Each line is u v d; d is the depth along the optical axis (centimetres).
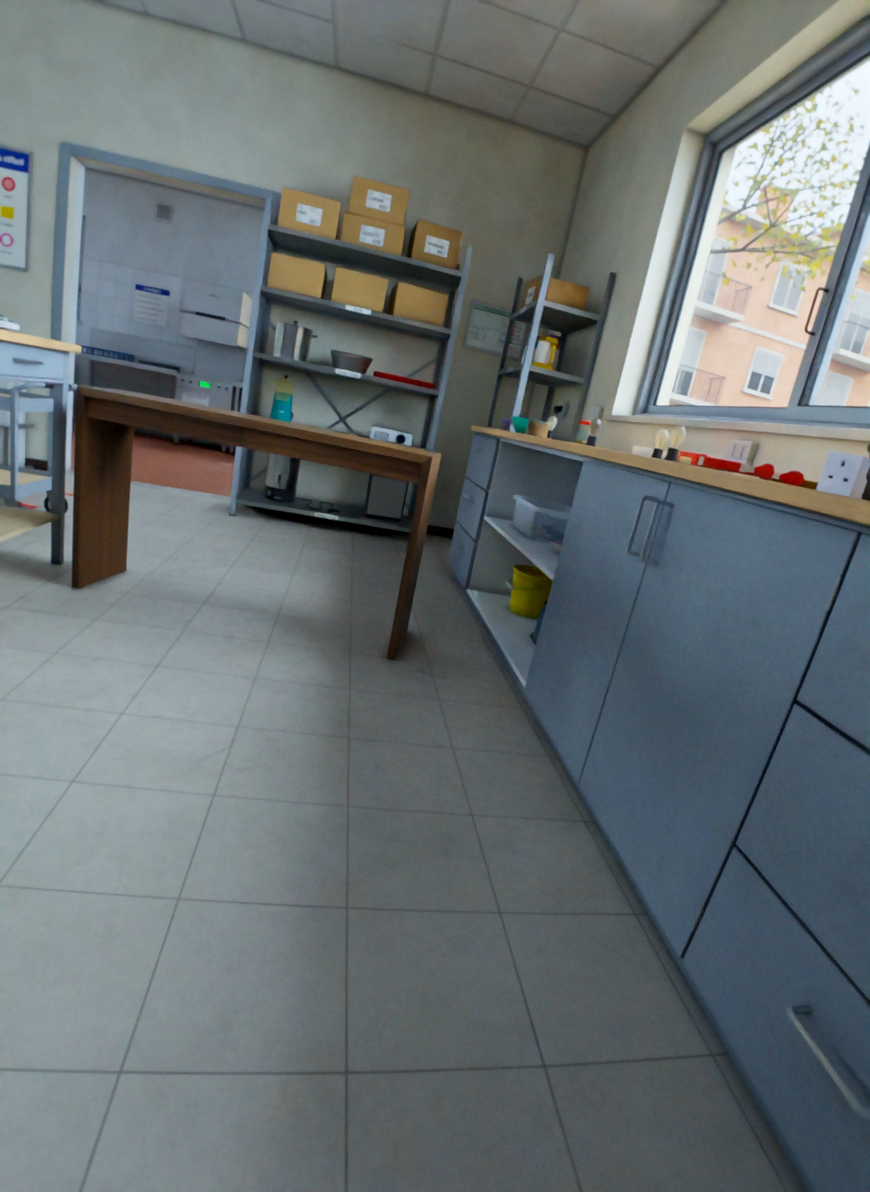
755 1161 76.6
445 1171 69.3
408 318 379.2
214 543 321.1
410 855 123.3
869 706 71.2
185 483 473.9
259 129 366.2
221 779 133.6
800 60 204.5
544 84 336.2
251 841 117.2
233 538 339.4
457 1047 85.2
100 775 125.3
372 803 137.3
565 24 281.5
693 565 112.5
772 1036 76.8
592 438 208.6
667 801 109.5
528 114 373.3
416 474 201.7
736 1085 87.0
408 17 299.3
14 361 183.6
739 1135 79.7
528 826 141.1
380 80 367.1
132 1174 62.2
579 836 141.2
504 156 394.6
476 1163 70.8
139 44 340.0
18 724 135.2
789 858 79.5
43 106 341.9
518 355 439.5
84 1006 78.7
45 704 145.4
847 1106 64.5
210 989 85.6
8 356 179.7
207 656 190.9
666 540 123.2
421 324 375.8
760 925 82.5
